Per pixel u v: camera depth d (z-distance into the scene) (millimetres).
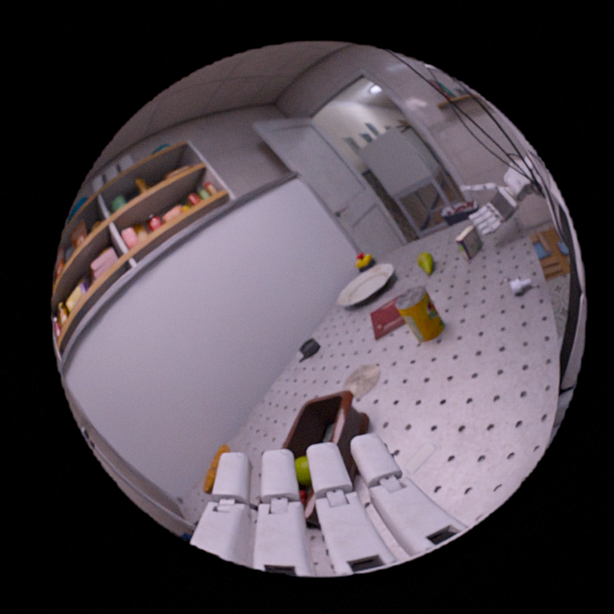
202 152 1445
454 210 1827
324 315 1072
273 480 76
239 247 885
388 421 412
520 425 221
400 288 813
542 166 167
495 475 183
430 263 742
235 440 683
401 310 503
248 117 1783
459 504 186
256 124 1506
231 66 884
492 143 1266
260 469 500
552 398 188
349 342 754
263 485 74
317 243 1137
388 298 815
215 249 823
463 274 611
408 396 430
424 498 53
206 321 757
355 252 1295
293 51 998
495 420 259
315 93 1763
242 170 1648
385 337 646
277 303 941
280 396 751
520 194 427
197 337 727
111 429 452
